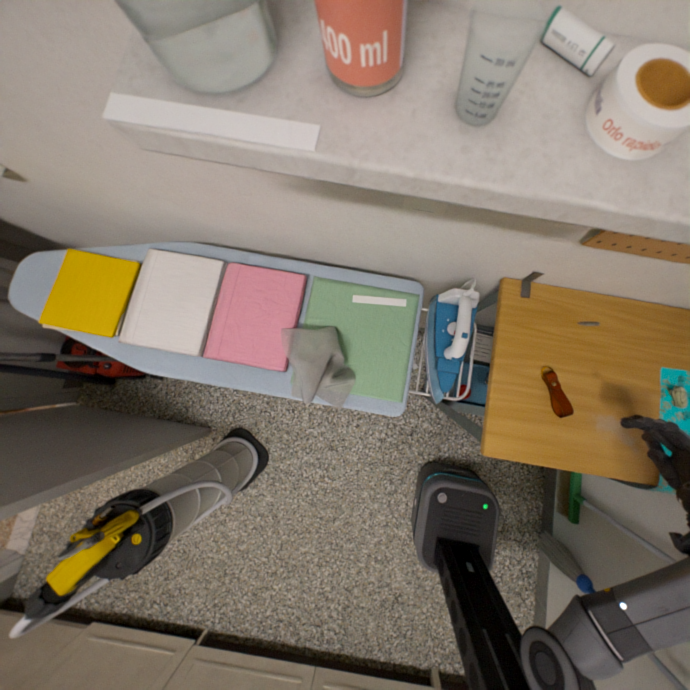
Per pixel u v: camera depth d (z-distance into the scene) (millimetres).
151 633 1150
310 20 152
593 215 148
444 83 148
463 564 954
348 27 116
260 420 1361
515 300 526
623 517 925
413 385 1404
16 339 1097
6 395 1096
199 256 547
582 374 508
